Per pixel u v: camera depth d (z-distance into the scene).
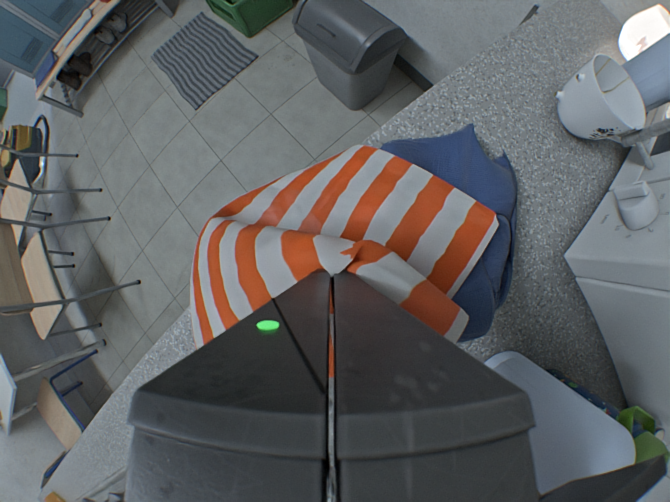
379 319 0.061
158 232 1.220
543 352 0.257
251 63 1.184
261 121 1.185
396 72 1.151
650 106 0.177
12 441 0.567
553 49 0.247
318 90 1.170
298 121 1.177
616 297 0.181
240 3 0.923
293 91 1.176
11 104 1.328
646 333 0.153
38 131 1.224
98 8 0.807
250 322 0.057
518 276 0.257
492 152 0.257
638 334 0.166
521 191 0.256
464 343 0.262
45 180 1.276
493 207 0.215
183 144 1.207
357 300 0.074
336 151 1.171
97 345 1.180
